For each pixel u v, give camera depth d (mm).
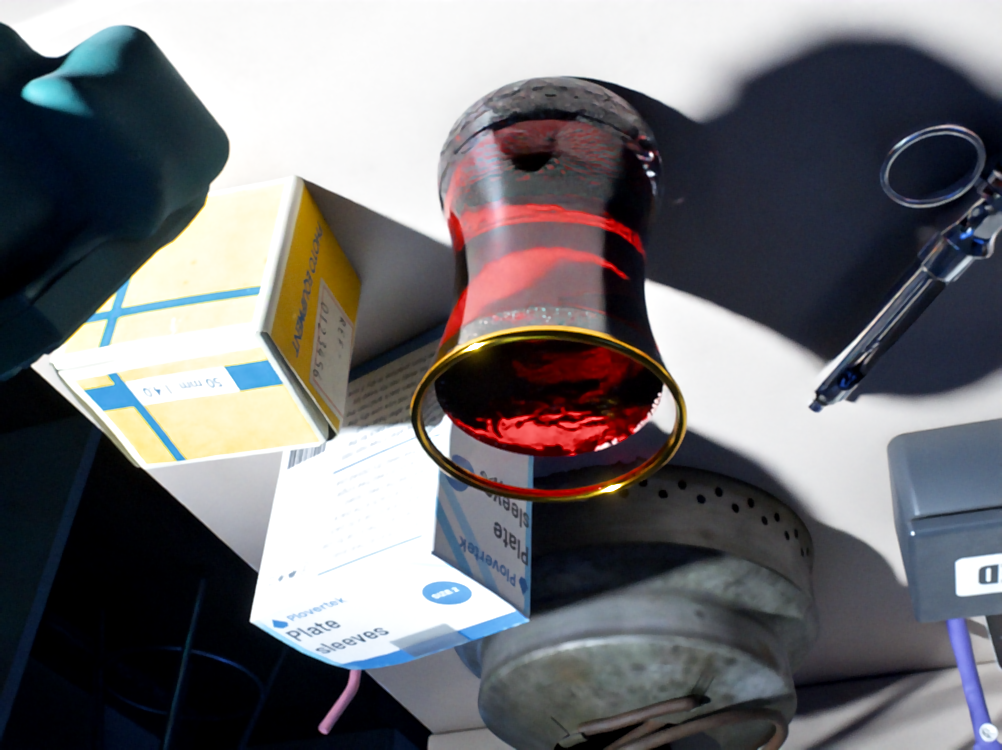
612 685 385
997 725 497
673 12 266
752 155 297
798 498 420
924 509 365
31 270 141
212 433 301
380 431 339
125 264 145
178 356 277
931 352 355
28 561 1660
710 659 381
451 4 266
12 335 135
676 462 405
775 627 410
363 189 311
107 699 2494
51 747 2322
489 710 420
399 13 269
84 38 277
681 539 389
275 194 304
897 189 295
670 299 341
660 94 284
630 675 382
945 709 509
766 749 424
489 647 421
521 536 335
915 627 494
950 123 277
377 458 333
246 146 301
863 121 288
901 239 318
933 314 341
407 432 331
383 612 322
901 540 399
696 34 270
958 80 277
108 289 141
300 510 343
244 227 298
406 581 308
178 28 274
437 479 312
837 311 342
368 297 345
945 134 290
